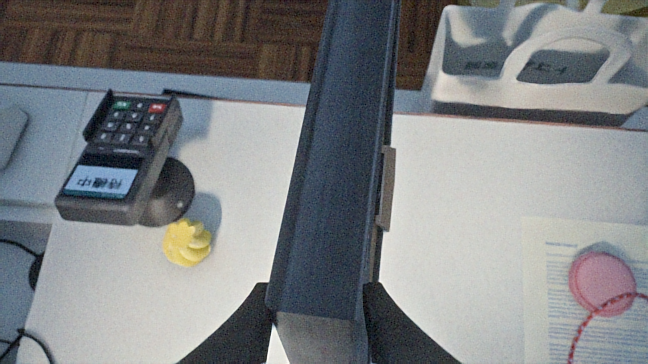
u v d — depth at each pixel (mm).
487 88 740
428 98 847
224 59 1831
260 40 1850
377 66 145
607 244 675
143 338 661
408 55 1808
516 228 687
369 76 143
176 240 640
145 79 1079
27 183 734
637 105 739
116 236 704
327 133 134
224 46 1848
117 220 554
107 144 601
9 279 835
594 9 737
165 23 1888
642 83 753
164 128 616
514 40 812
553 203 695
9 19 1920
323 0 1893
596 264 643
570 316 649
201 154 737
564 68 869
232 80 1071
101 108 628
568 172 708
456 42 824
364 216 120
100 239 704
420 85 1769
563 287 660
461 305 658
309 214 121
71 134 755
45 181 734
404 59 1803
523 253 676
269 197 713
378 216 235
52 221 747
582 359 633
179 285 680
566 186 702
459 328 650
